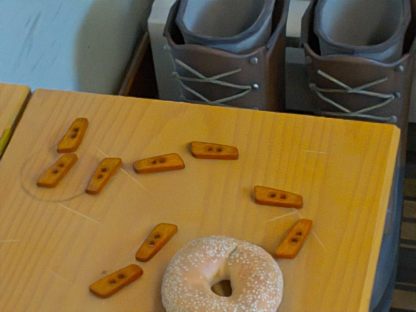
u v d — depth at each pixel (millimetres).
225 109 948
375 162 891
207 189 886
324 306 798
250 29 1214
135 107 959
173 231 852
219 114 944
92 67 1411
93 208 882
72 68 1342
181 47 1213
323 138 914
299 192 876
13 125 965
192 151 909
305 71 1472
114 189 894
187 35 1219
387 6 1272
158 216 871
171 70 1528
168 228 854
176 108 954
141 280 828
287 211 863
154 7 1491
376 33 1307
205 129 933
